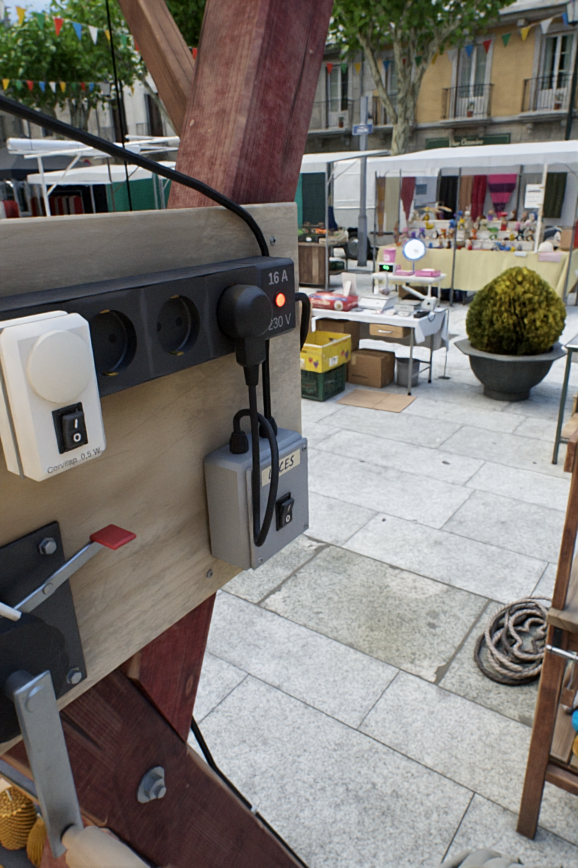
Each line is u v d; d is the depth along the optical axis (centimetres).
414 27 1465.3
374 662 253.9
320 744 217.4
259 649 262.8
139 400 44.1
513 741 216.4
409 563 319.4
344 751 214.4
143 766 54.5
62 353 29.5
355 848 183.0
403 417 518.7
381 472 420.9
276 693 239.8
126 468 44.3
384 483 405.3
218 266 45.0
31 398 29.2
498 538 339.5
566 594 155.4
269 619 280.9
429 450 453.5
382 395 571.2
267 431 46.0
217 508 51.3
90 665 45.2
